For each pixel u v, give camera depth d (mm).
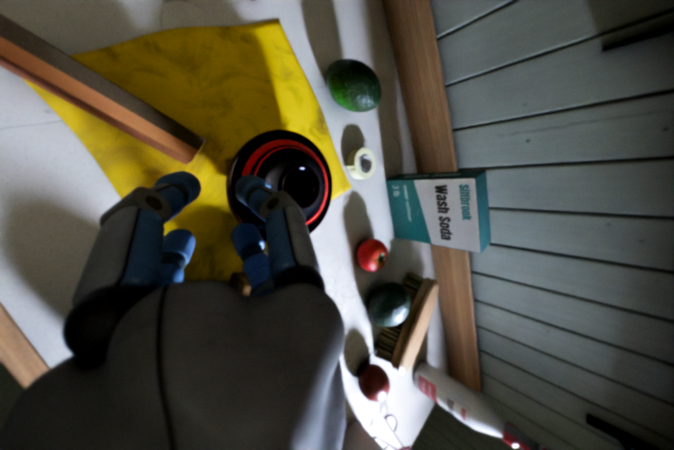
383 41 459
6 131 170
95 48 201
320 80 362
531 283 450
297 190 236
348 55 399
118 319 63
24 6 173
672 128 261
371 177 441
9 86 170
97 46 202
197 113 255
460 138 458
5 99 169
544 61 326
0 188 169
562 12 295
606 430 418
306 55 345
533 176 388
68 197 193
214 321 58
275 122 315
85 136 198
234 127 281
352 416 426
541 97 344
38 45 147
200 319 57
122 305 65
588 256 367
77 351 59
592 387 426
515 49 346
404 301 383
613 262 348
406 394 544
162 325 53
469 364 627
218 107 269
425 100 466
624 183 308
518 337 509
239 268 288
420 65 447
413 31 432
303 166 233
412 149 529
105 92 170
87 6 196
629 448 388
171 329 53
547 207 388
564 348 442
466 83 414
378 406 476
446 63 427
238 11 280
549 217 390
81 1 193
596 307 380
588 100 307
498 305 521
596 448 457
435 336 628
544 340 467
